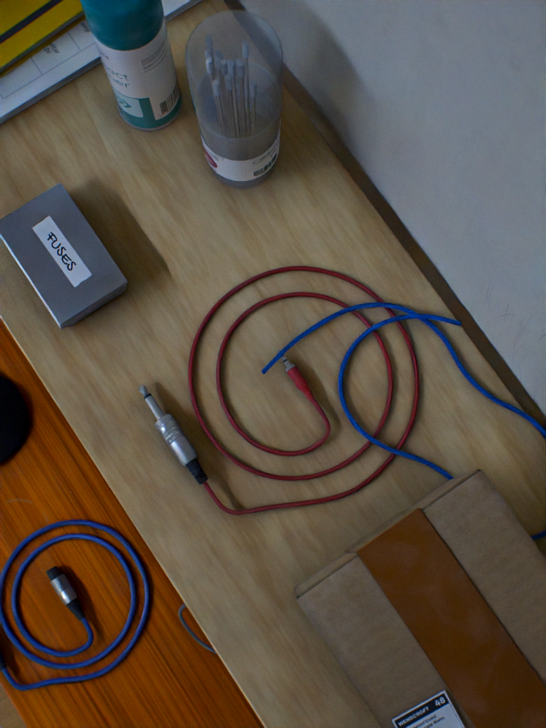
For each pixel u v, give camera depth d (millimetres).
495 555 577
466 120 533
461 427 701
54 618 1180
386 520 685
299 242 726
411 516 580
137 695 1163
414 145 623
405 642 567
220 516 689
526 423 701
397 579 573
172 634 1176
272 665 670
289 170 737
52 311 693
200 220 729
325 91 716
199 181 735
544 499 691
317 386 706
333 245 726
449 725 557
